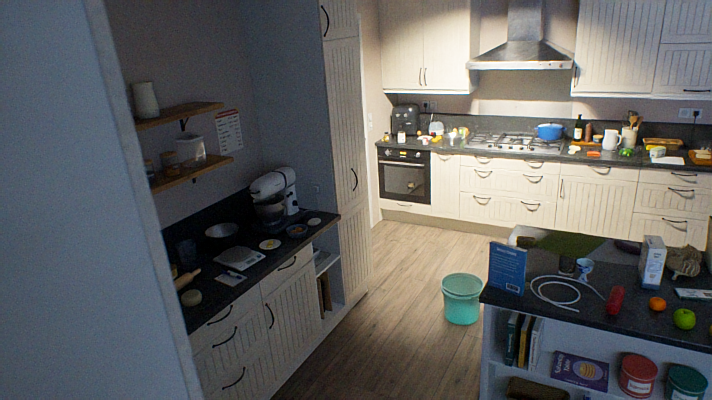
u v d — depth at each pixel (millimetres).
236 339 2420
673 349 2034
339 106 3014
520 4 4043
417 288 3896
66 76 374
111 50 405
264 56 2998
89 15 385
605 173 3886
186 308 2240
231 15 2891
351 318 3576
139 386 475
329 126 2954
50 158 371
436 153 4563
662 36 3539
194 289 2312
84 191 399
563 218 4195
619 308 1958
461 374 2952
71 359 408
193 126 2745
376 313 3613
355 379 2976
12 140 345
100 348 431
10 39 336
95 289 419
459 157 4466
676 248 2296
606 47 3744
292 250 2727
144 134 2465
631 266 2312
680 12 3435
